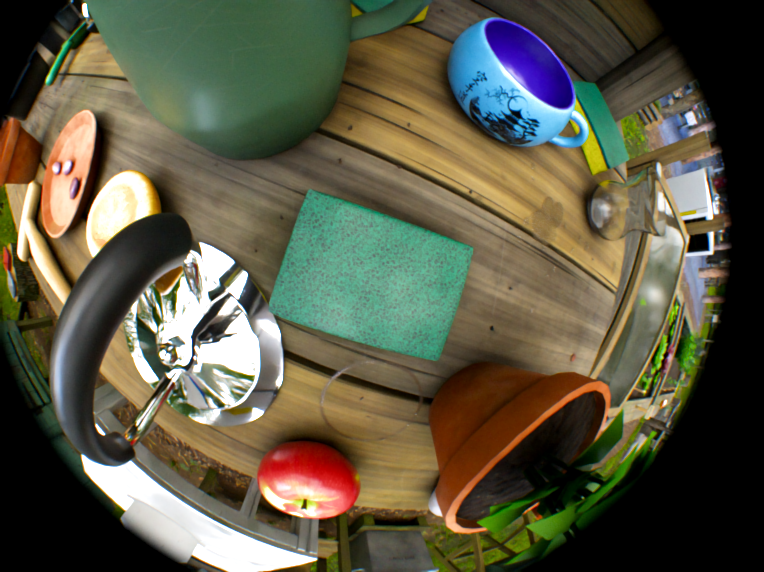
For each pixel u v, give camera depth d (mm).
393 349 132
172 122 96
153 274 69
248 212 164
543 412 68
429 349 133
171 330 135
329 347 161
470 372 152
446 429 115
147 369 143
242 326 153
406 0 84
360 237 136
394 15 94
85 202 145
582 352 175
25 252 114
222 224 162
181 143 164
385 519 890
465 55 136
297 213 167
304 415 154
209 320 145
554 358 172
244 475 874
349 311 131
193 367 134
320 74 106
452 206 175
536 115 127
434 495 132
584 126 135
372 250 136
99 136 150
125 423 815
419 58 185
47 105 145
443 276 138
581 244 183
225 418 146
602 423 69
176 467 814
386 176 173
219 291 153
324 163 171
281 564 136
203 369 137
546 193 183
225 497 829
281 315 128
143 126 162
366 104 177
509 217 180
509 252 176
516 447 72
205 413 144
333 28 89
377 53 182
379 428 157
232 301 154
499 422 80
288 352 168
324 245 134
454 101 183
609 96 179
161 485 149
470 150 180
